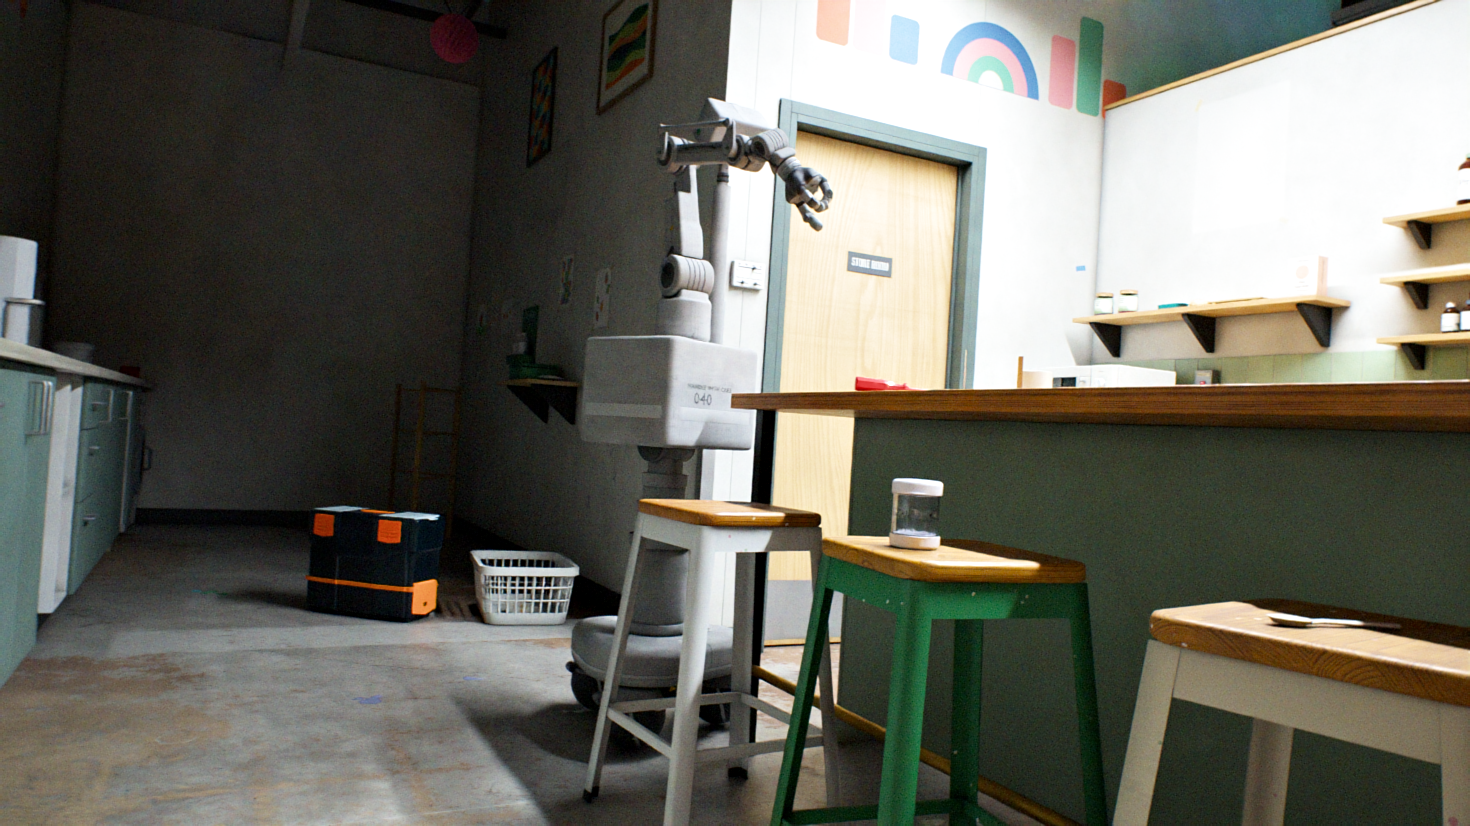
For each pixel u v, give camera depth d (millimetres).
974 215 4215
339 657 3289
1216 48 4923
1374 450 1499
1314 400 1215
